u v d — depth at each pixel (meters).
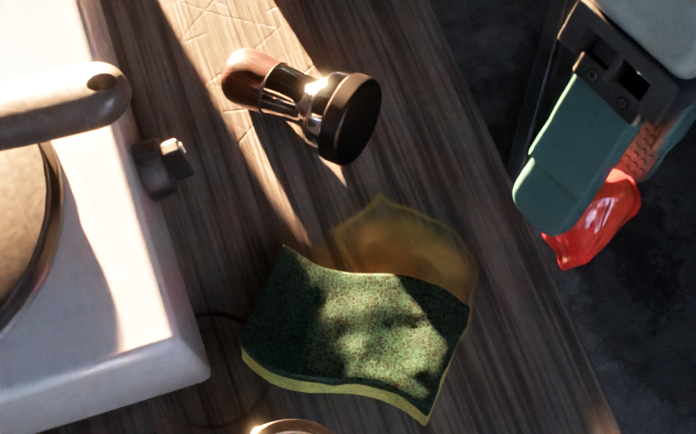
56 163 0.622
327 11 0.761
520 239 0.694
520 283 0.682
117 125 0.641
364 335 0.639
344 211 0.700
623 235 1.562
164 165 0.647
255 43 0.750
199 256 0.686
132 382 0.606
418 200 0.704
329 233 0.694
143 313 0.590
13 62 0.653
